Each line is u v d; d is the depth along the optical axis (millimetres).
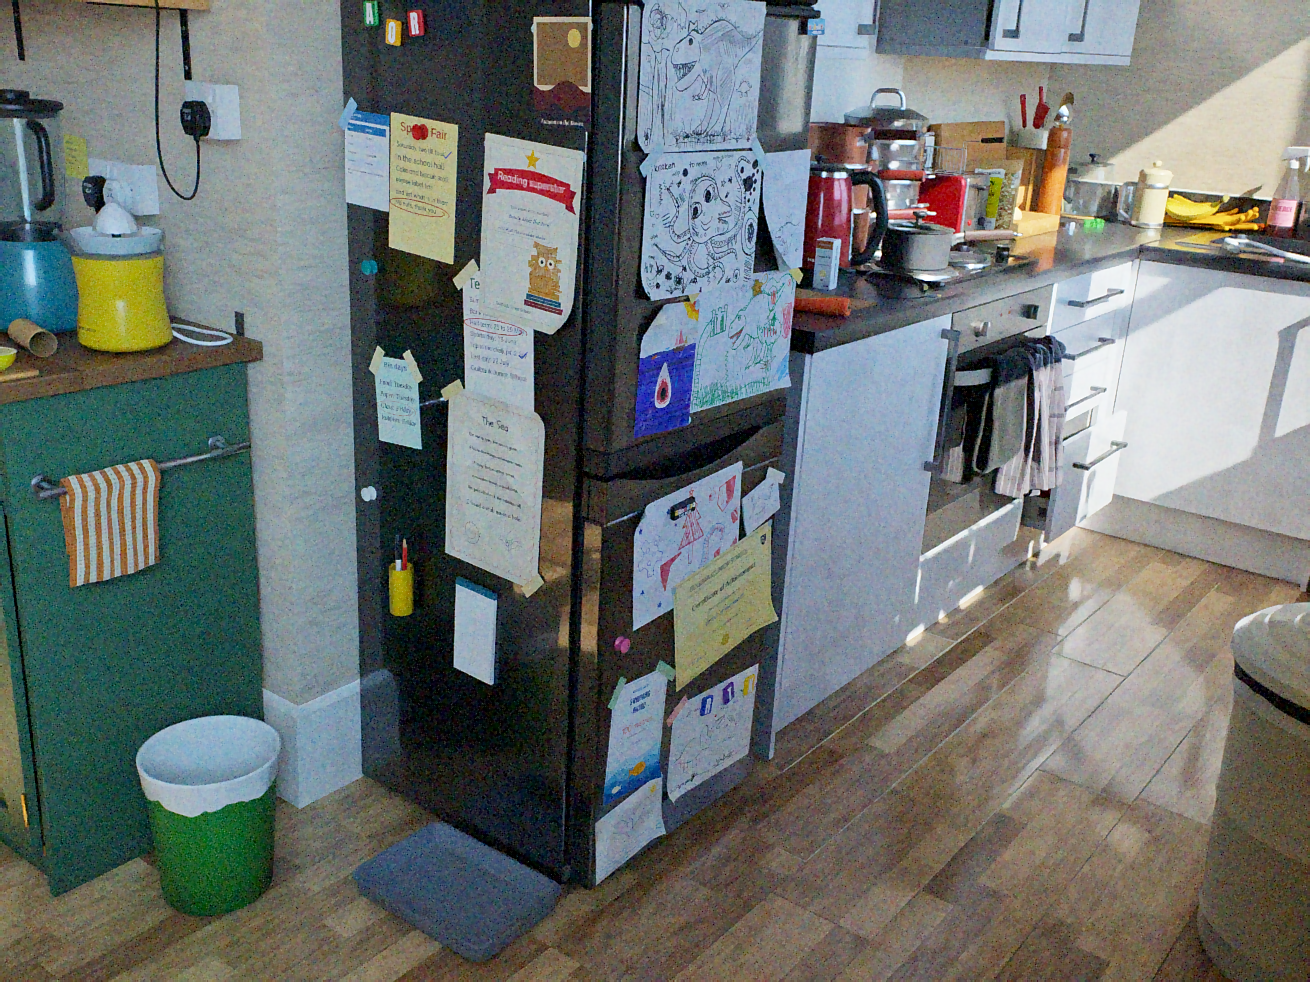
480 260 1969
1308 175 4034
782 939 2140
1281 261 3540
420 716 2330
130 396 2033
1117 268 3682
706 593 2222
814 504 2553
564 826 2161
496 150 1896
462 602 2171
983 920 2217
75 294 2144
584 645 2028
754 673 2436
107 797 2180
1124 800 2600
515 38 1828
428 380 2107
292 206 2110
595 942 2108
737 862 2333
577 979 2024
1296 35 3969
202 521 2195
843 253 2837
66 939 2057
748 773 2517
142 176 2243
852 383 2558
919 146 3210
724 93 1915
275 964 2024
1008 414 3071
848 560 2739
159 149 2046
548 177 1847
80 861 2170
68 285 2128
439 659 2259
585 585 1996
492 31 1851
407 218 2048
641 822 2235
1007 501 3430
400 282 2094
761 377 2197
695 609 2206
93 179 2272
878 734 2797
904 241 2952
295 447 2232
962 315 2904
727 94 1921
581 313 1875
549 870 2208
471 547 2136
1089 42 3814
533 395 1968
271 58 2015
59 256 2116
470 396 2052
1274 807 1976
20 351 2033
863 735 2789
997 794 2596
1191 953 2170
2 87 2501
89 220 2428
